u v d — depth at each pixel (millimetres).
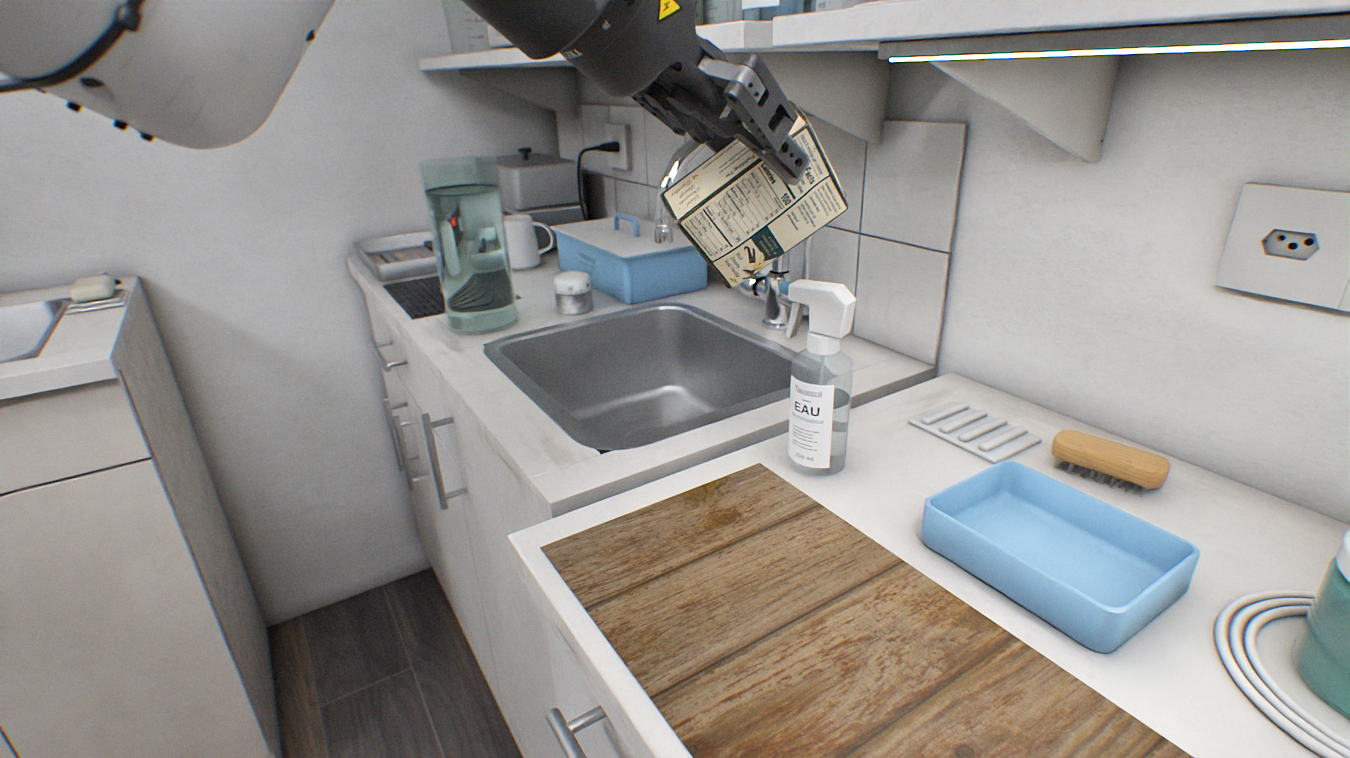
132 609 1101
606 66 369
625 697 441
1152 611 476
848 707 428
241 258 1472
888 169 893
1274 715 410
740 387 1068
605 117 1501
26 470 969
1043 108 604
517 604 993
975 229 819
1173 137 626
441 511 1419
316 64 1431
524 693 1124
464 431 1009
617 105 1464
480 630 1367
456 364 960
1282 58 550
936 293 877
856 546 572
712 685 446
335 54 1444
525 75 1519
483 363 961
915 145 849
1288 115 556
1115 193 679
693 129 459
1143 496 628
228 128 296
